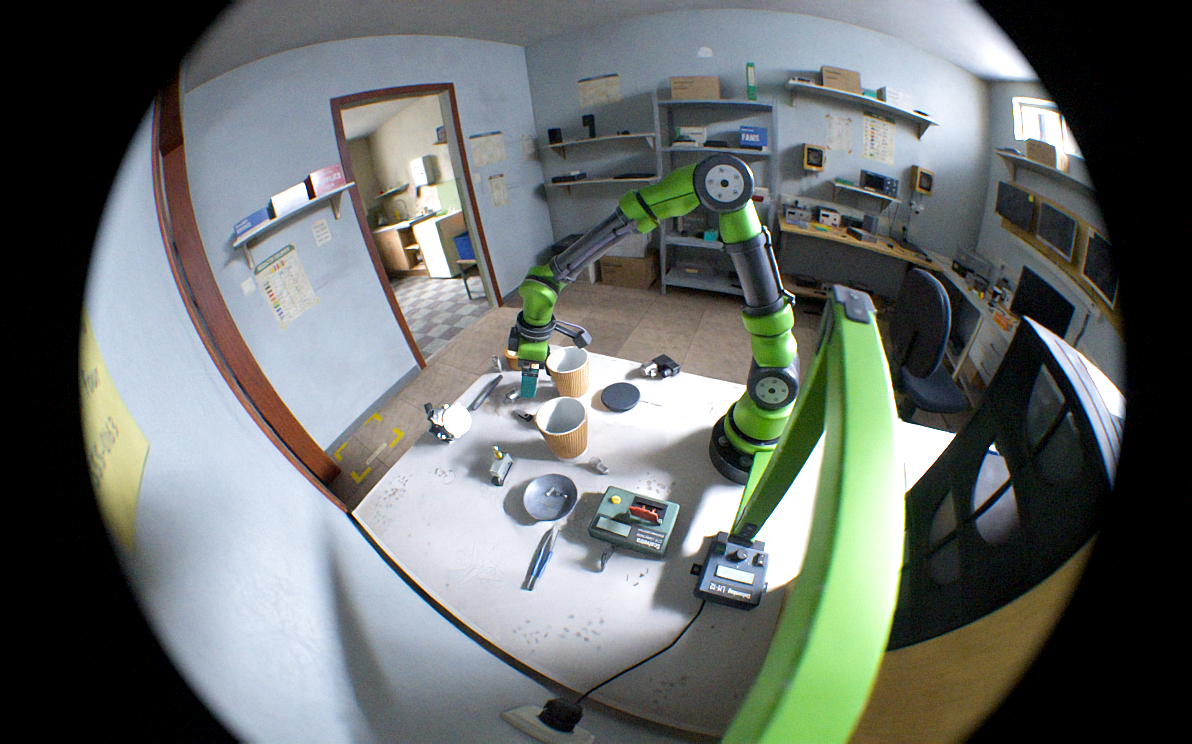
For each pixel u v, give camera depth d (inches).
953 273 50.32
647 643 14.10
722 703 10.12
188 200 14.22
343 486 56.66
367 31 31.80
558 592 17.24
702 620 14.76
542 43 78.47
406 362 84.98
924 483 6.58
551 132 98.24
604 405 30.43
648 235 111.25
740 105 64.11
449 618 16.80
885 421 3.77
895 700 2.08
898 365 41.97
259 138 26.57
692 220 100.83
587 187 115.23
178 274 6.40
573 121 98.57
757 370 17.68
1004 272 37.07
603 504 20.95
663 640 14.12
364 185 154.44
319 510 15.01
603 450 26.28
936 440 19.94
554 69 85.53
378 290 71.34
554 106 96.60
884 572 2.15
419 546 19.78
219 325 28.81
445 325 112.09
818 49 46.56
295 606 3.95
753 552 16.27
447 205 151.15
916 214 62.25
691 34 61.15
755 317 16.10
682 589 16.62
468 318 113.85
